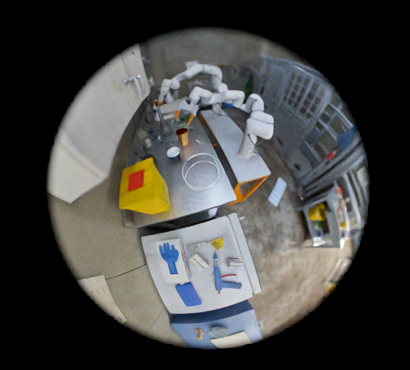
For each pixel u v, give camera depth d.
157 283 0.346
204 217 1.140
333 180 0.700
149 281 0.331
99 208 0.240
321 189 0.967
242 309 0.259
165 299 0.300
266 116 0.454
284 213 1.322
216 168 0.576
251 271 0.388
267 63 0.707
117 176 0.404
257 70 1.527
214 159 0.592
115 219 0.320
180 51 0.832
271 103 1.350
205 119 0.958
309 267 0.838
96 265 0.120
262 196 1.448
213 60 1.259
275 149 1.841
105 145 0.123
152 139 0.691
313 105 0.884
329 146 0.976
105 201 0.285
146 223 0.445
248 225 1.278
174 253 0.370
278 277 0.894
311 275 0.739
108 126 0.124
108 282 0.122
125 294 0.148
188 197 0.505
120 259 0.246
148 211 0.393
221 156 1.437
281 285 0.813
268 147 1.908
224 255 0.432
